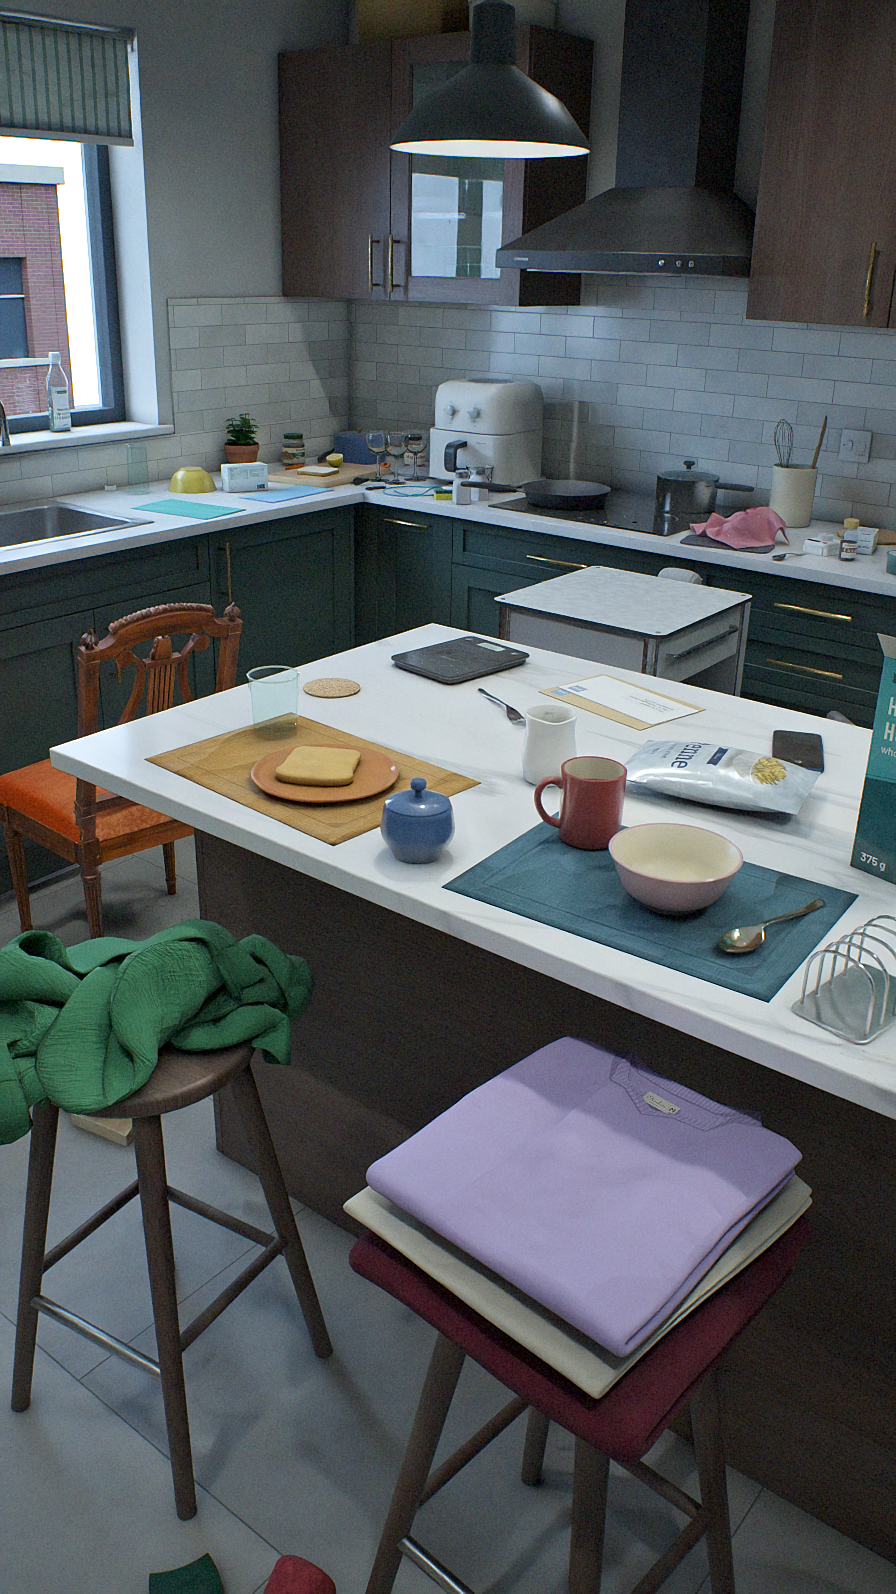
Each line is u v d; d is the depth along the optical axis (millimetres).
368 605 3965
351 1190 2109
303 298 4184
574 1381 1013
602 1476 1163
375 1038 1941
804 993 1203
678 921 1360
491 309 4007
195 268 3809
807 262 3011
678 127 3210
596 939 1322
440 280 3701
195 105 3643
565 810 1513
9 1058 1466
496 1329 1102
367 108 3674
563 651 2697
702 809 1644
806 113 2901
